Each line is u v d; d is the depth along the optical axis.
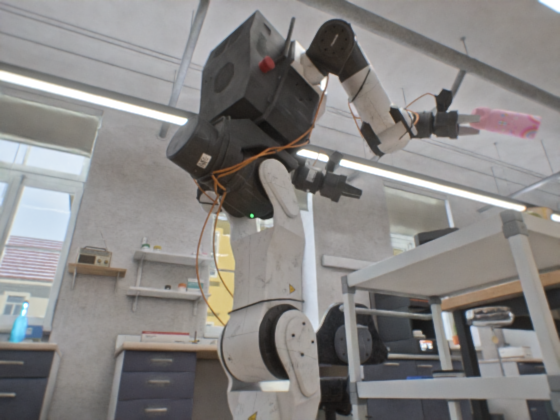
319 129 4.549
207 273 3.404
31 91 3.386
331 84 3.899
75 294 2.903
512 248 0.762
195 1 3.050
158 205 3.463
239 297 0.814
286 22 3.235
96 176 3.329
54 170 3.491
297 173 1.207
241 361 0.740
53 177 3.472
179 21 3.214
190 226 3.513
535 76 3.828
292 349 0.704
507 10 3.154
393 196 4.875
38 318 2.993
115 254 3.139
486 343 4.496
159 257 3.153
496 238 0.862
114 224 3.232
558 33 3.365
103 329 2.889
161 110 2.912
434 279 1.177
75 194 3.483
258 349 0.708
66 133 3.404
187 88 3.909
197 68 3.684
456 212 5.230
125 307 3.014
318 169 1.213
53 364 2.212
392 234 4.969
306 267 4.083
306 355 0.726
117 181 3.391
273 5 3.090
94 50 3.475
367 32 3.335
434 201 5.178
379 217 4.575
